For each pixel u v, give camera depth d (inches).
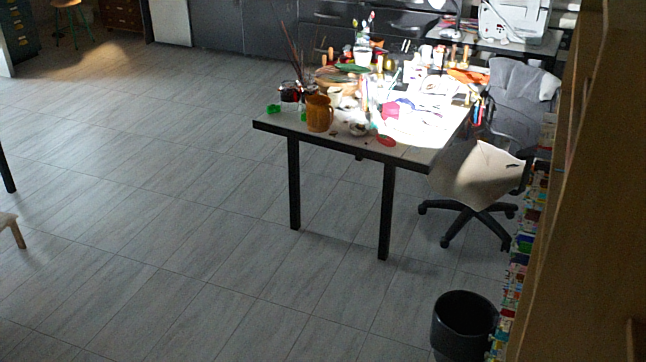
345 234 136.40
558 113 62.82
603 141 30.55
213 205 146.47
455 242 133.82
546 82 120.68
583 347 37.81
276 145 172.53
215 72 220.41
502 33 162.07
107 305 117.02
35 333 110.80
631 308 34.95
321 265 127.16
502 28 161.41
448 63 146.80
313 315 114.61
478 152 133.16
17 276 124.33
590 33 56.58
